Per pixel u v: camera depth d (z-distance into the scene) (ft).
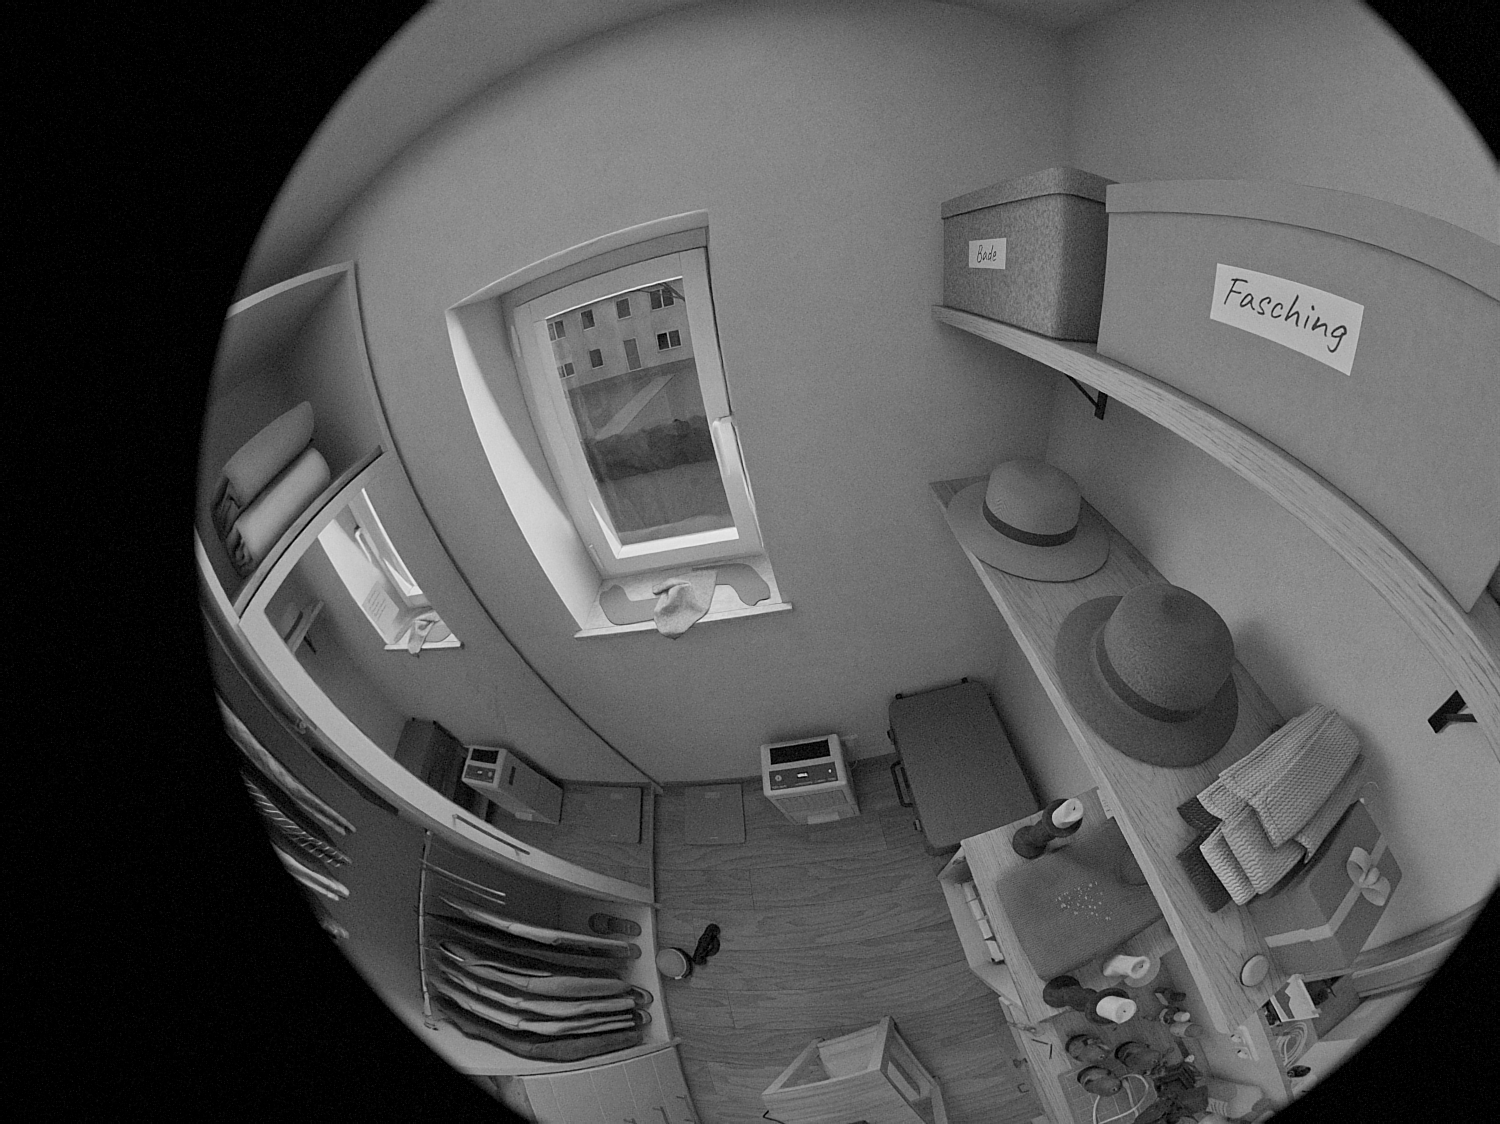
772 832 4.551
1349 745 0.653
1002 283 1.408
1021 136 1.630
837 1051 1.688
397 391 1.241
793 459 2.572
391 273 0.779
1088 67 1.174
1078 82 1.319
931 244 1.987
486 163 0.801
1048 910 1.621
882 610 3.596
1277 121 0.499
